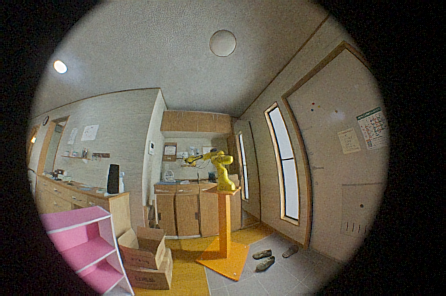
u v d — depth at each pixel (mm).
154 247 530
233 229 1084
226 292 253
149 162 1007
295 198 801
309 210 541
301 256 356
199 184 1189
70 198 319
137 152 874
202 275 428
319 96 520
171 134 1534
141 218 686
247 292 223
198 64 899
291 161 937
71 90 560
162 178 1456
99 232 292
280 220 859
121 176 701
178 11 327
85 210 251
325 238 302
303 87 670
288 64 720
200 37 588
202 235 990
